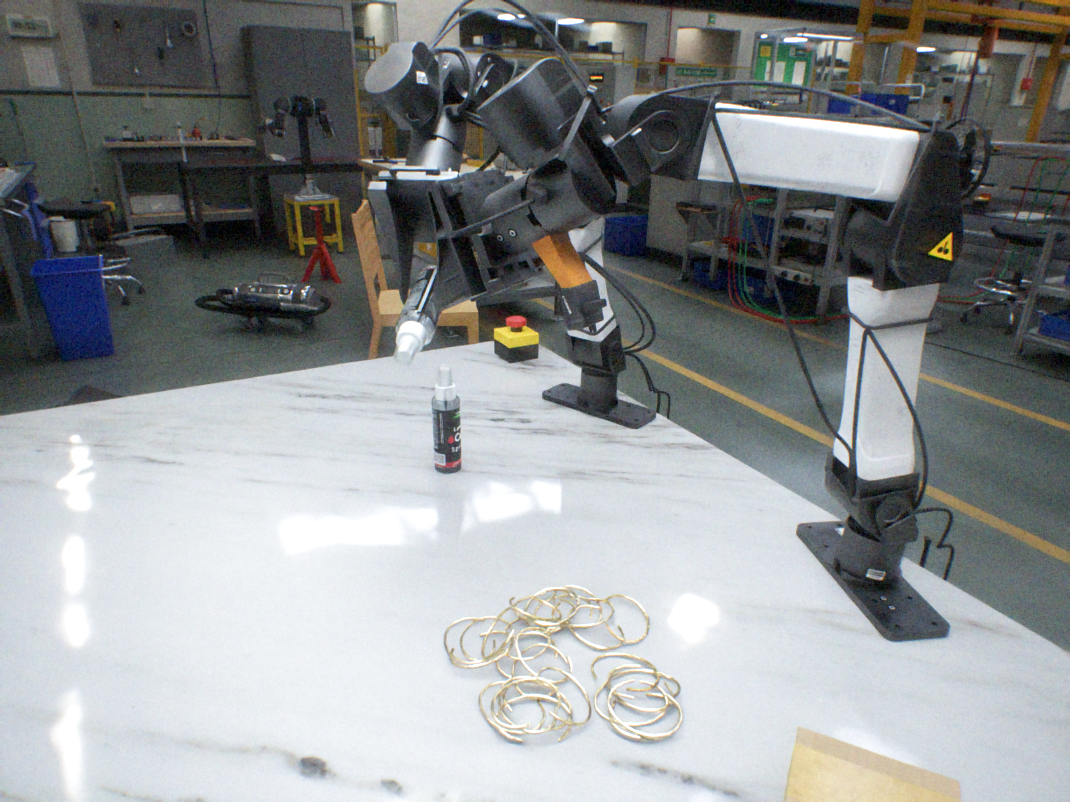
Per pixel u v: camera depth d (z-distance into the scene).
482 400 1.236
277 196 6.806
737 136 0.547
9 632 0.688
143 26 6.188
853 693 0.638
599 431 1.130
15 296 3.392
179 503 0.908
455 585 0.767
